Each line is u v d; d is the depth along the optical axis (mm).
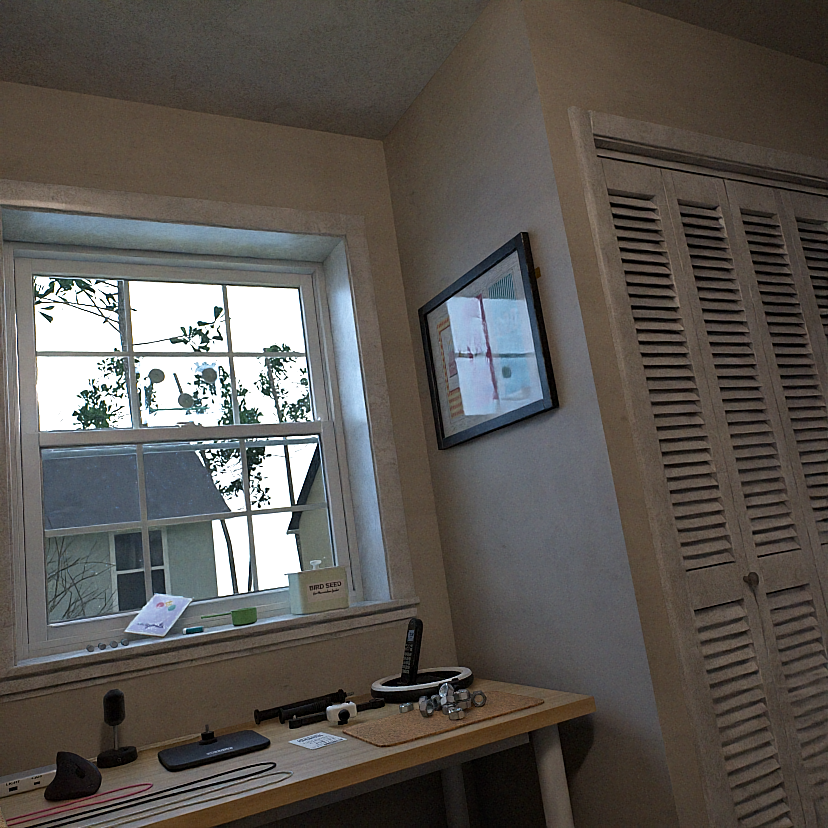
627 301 1669
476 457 1931
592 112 1703
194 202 1990
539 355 1651
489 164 1837
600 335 1569
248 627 1784
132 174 1946
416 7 1798
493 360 1831
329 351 2293
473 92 1889
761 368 1835
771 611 1671
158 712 1675
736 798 1483
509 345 1770
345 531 2188
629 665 1466
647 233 1781
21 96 1859
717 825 1387
